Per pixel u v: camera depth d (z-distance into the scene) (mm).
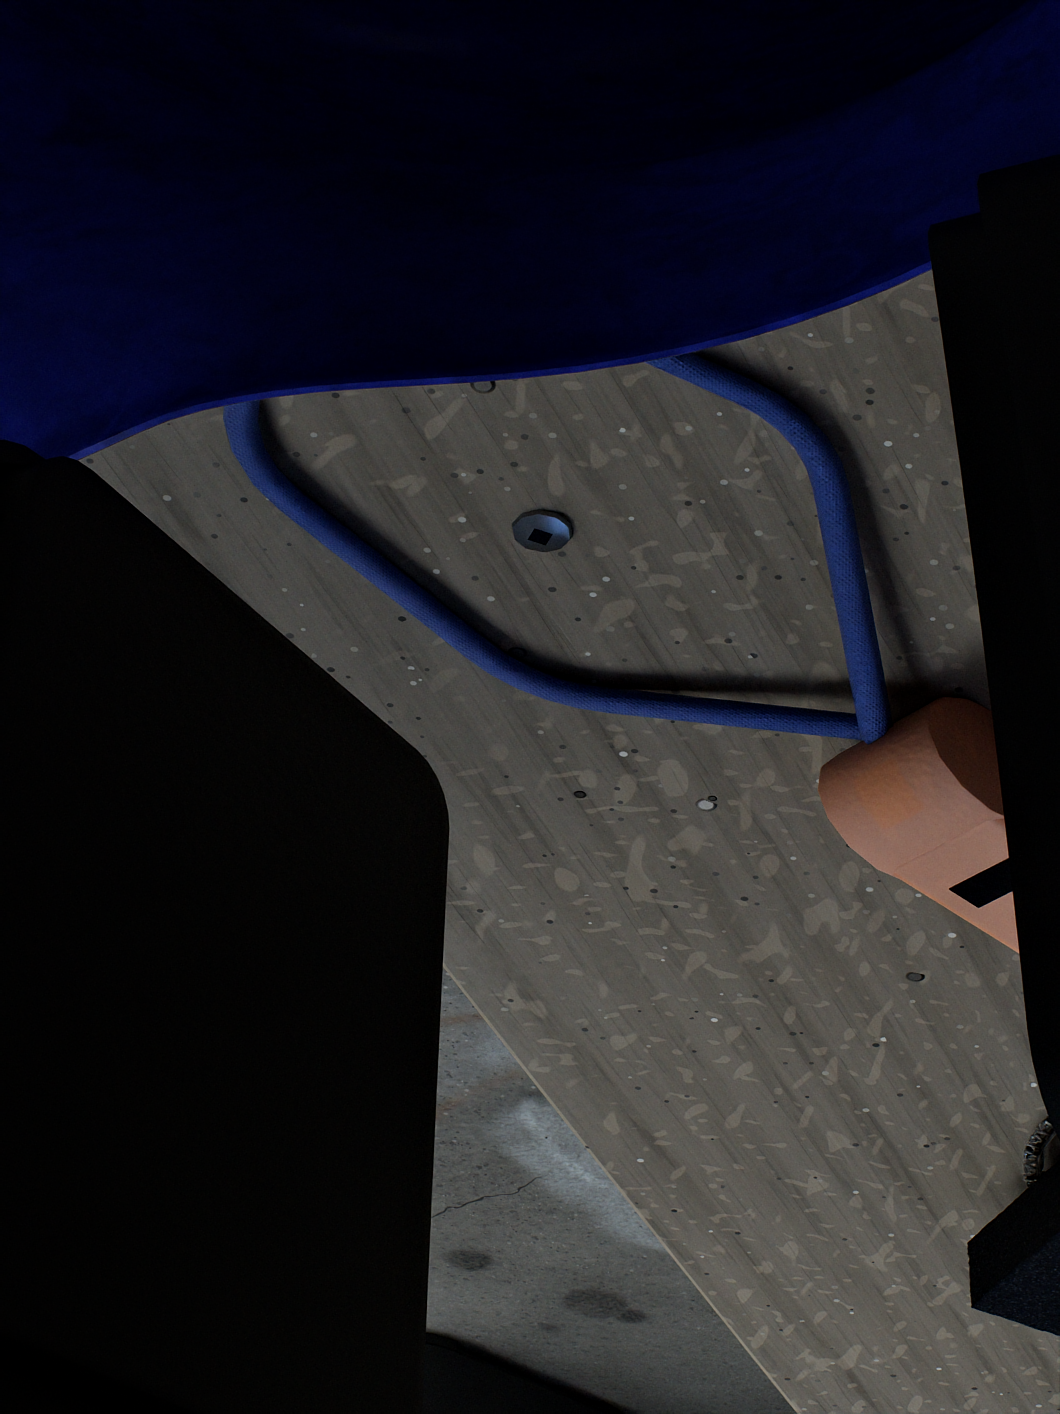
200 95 182
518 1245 1745
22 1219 76
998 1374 430
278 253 162
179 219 166
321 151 172
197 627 97
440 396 300
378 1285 94
